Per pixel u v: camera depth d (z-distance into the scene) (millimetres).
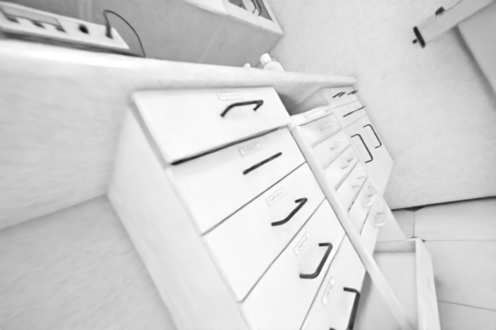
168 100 282
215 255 268
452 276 709
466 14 757
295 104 849
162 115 268
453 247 813
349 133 823
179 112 287
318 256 406
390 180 1197
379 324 574
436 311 555
